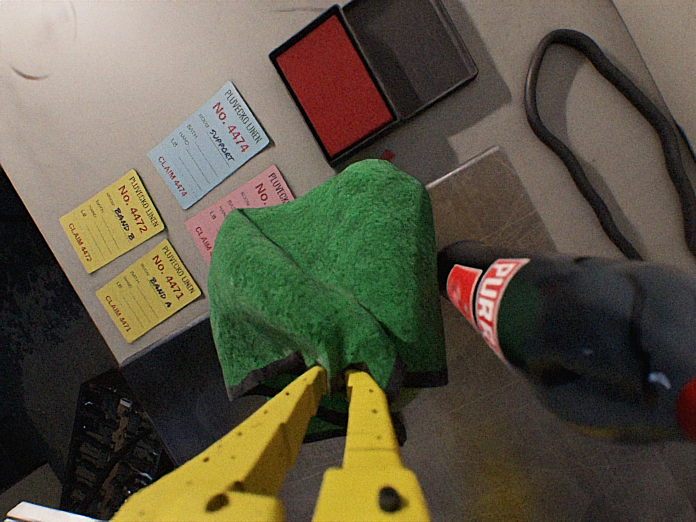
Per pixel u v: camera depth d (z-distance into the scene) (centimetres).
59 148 26.8
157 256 26.6
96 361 140.6
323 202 16.8
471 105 21.2
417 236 13.3
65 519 22.1
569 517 16.8
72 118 26.2
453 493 17.7
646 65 19.2
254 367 13.8
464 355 16.6
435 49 20.8
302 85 21.5
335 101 21.2
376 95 20.8
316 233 16.2
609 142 20.1
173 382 19.8
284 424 7.7
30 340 145.4
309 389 9.6
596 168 20.5
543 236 15.2
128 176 26.0
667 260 20.5
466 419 17.0
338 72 21.0
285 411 8.2
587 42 19.0
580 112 20.2
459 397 16.9
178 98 24.5
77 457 132.3
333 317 10.6
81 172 26.8
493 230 15.5
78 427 129.1
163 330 27.6
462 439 17.2
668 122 18.8
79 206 27.2
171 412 20.1
